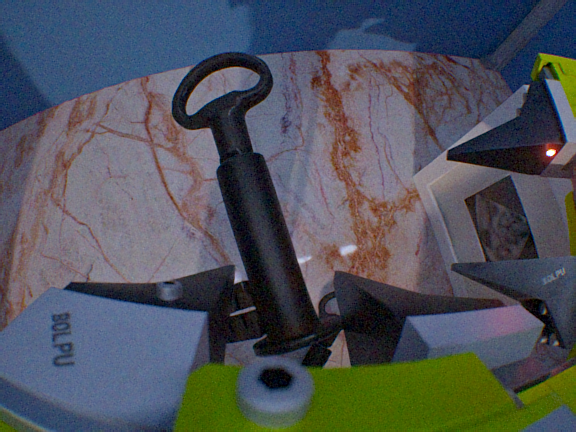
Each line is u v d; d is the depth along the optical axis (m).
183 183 0.324
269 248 0.110
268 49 0.384
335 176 0.353
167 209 0.314
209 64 0.139
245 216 0.113
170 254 0.301
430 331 0.051
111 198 0.307
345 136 0.371
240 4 0.292
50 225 0.285
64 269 0.276
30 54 0.223
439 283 0.335
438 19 0.365
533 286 0.086
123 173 0.317
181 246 0.305
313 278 0.316
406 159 0.376
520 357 0.051
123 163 0.320
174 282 0.063
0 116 0.276
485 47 0.444
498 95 0.463
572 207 0.111
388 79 0.414
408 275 0.332
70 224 0.291
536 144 0.096
